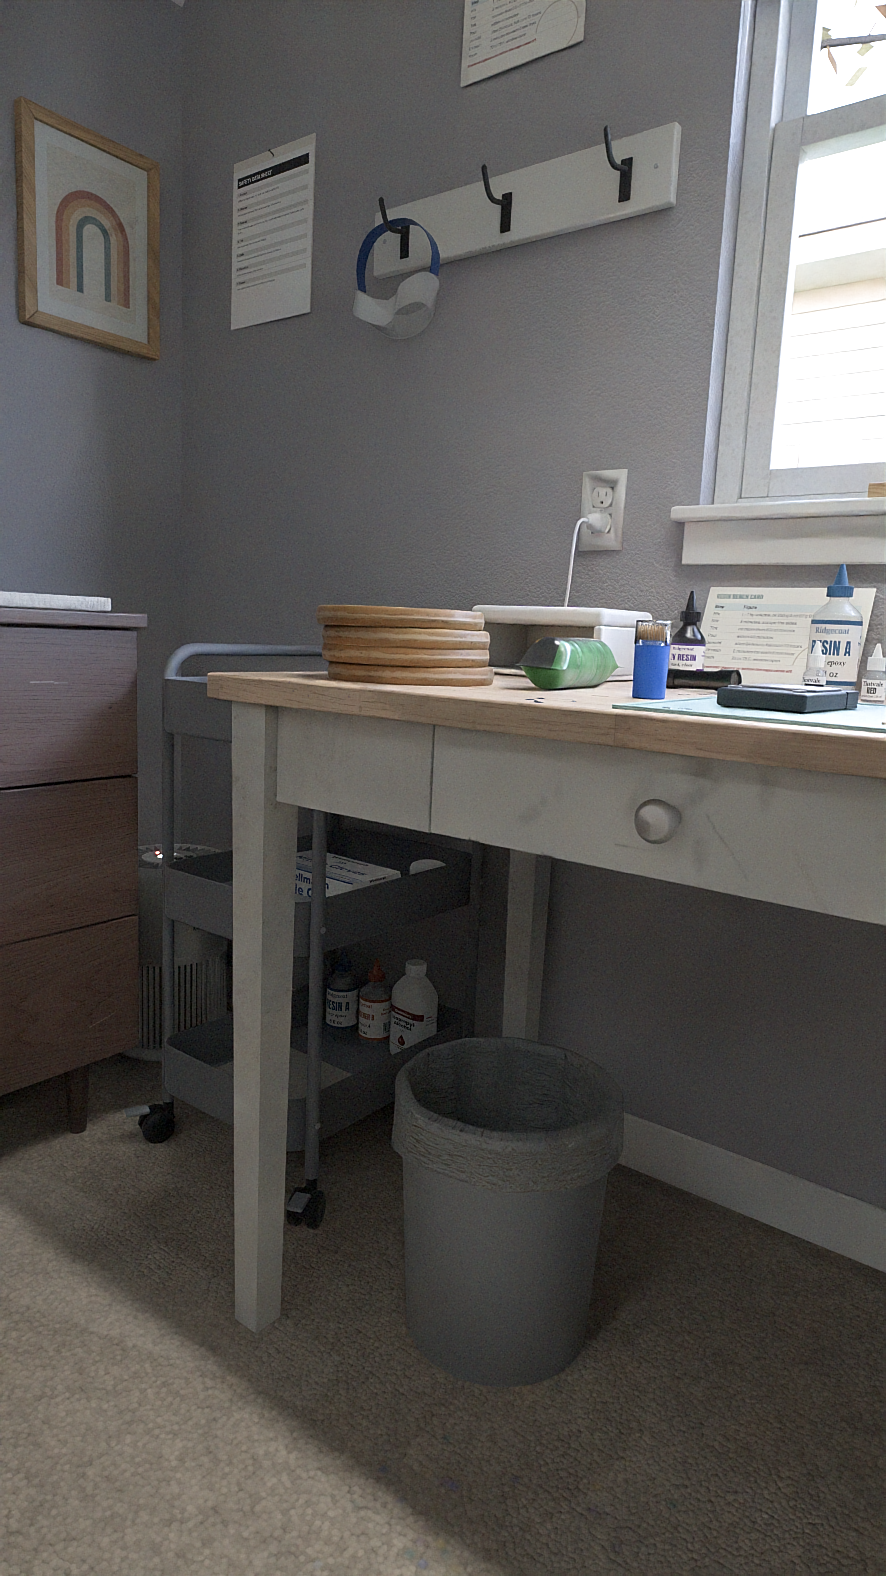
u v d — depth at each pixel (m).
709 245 1.287
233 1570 0.834
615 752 0.764
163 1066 1.503
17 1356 1.062
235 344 1.867
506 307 1.488
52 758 1.341
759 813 0.697
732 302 1.320
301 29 1.687
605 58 1.351
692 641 1.172
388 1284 1.206
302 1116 1.314
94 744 1.390
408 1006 1.578
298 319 1.759
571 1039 1.547
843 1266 1.280
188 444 1.982
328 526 1.763
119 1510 0.885
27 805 1.321
